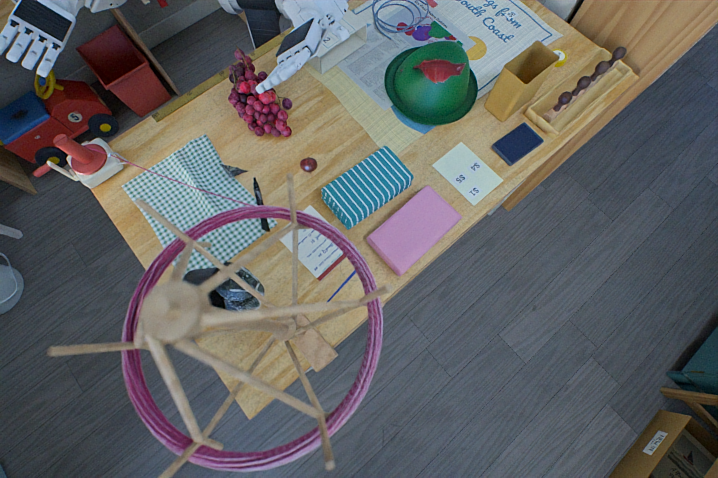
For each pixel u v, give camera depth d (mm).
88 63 1638
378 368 1478
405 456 1381
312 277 678
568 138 770
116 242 1646
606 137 1812
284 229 355
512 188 734
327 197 692
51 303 1562
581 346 1504
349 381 1463
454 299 1564
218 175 744
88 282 1590
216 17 2061
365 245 698
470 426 1412
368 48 844
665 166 1762
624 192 1719
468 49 844
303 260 682
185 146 763
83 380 1466
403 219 667
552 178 1742
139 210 721
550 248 1634
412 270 682
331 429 330
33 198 1716
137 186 736
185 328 205
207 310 220
